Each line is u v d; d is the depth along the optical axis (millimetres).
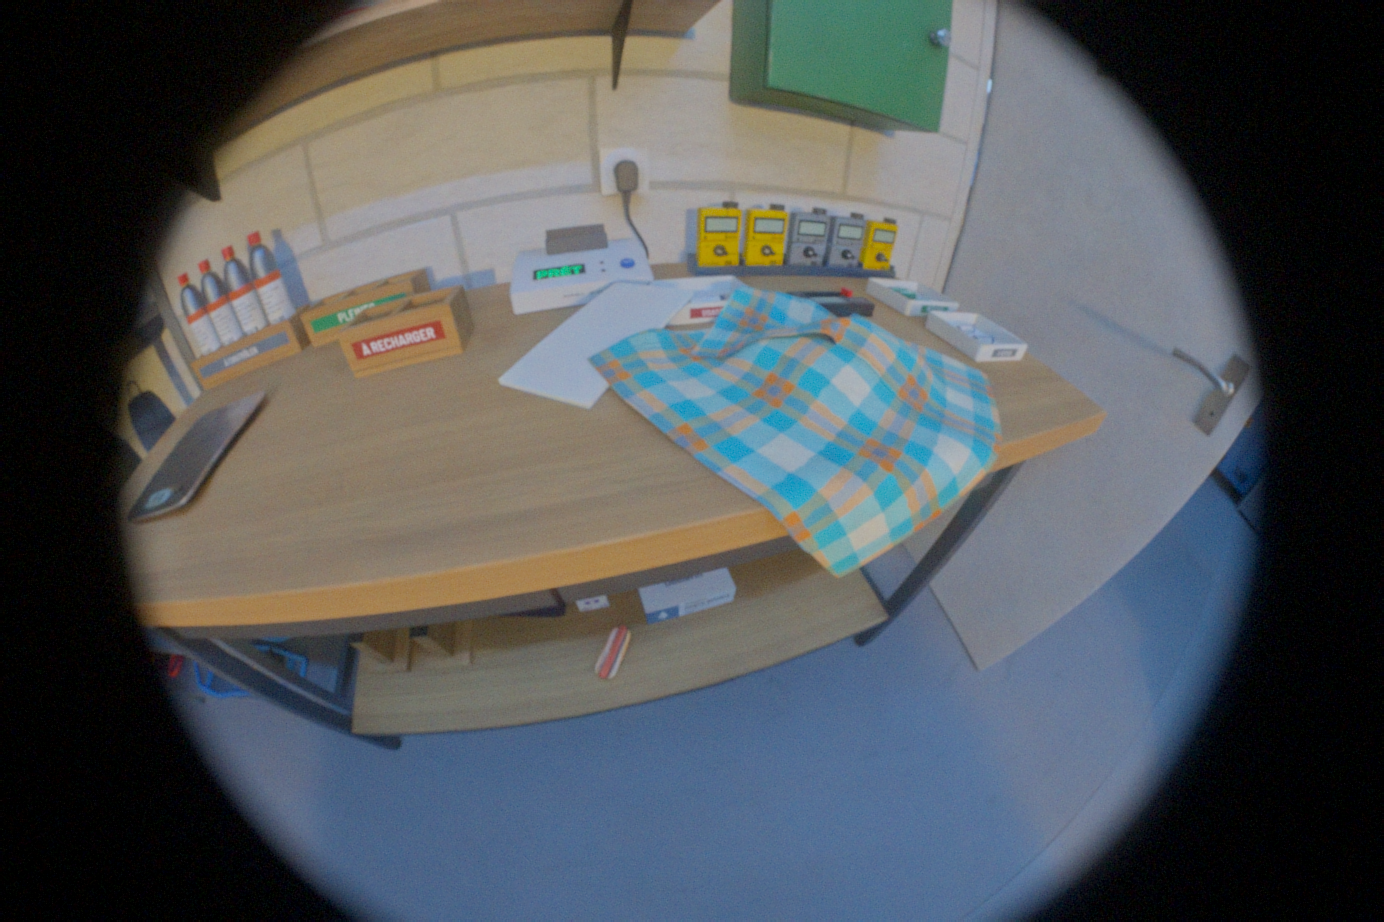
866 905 483
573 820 661
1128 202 350
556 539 220
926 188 693
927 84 404
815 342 342
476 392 340
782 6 304
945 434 299
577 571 231
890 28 331
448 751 740
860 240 642
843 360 330
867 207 707
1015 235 643
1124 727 640
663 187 598
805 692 922
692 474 264
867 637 963
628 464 270
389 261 523
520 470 262
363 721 591
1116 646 867
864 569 994
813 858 595
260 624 258
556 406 322
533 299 476
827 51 361
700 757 798
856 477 260
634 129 512
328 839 453
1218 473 1644
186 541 175
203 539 181
